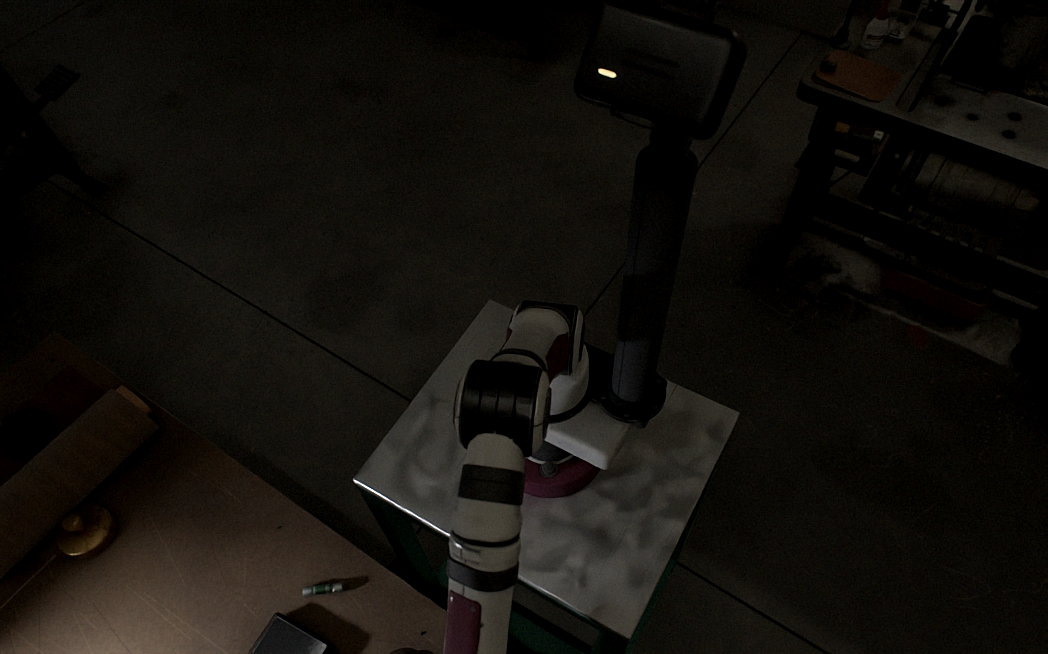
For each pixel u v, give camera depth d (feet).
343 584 3.235
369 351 7.347
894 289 7.552
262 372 7.248
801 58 9.709
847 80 5.554
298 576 3.285
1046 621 5.750
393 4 10.691
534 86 9.560
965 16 5.968
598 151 8.846
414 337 7.424
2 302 7.838
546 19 10.369
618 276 7.778
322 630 3.154
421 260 7.984
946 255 6.517
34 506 3.297
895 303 7.475
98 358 7.400
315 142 9.091
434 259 7.986
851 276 7.683
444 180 8.653
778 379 7.026
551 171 8.682
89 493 3.479
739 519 6.277
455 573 1.808
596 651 5.043
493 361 1.898
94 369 3.933
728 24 10.171
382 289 7.778
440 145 8.991
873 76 5.571
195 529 3.421
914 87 9.316
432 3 10.674
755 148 8.791
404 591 3.235
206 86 9.770
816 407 6.847
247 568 3.312
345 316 7.597
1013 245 7.832
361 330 7.492
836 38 5.781
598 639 4.957
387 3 10.709
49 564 3.350
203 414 7.005
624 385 2.924
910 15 5.926
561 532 3.408
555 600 3.318
